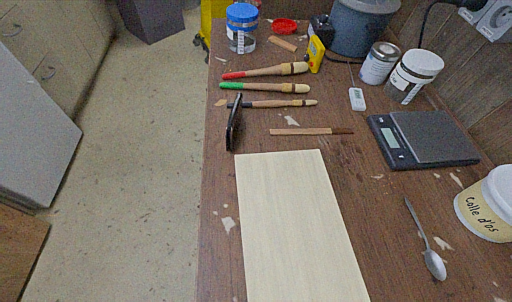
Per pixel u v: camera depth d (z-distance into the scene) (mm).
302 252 370
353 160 499
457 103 616
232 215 415
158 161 1498
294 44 739
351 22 635
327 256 369
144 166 1471
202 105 1801
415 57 544
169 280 1128
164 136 1612
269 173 448
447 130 525
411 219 432
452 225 430
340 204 440
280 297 333
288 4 844
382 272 377
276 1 832
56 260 1147
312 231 390
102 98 1779
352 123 560
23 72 1120
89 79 1837
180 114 1736
